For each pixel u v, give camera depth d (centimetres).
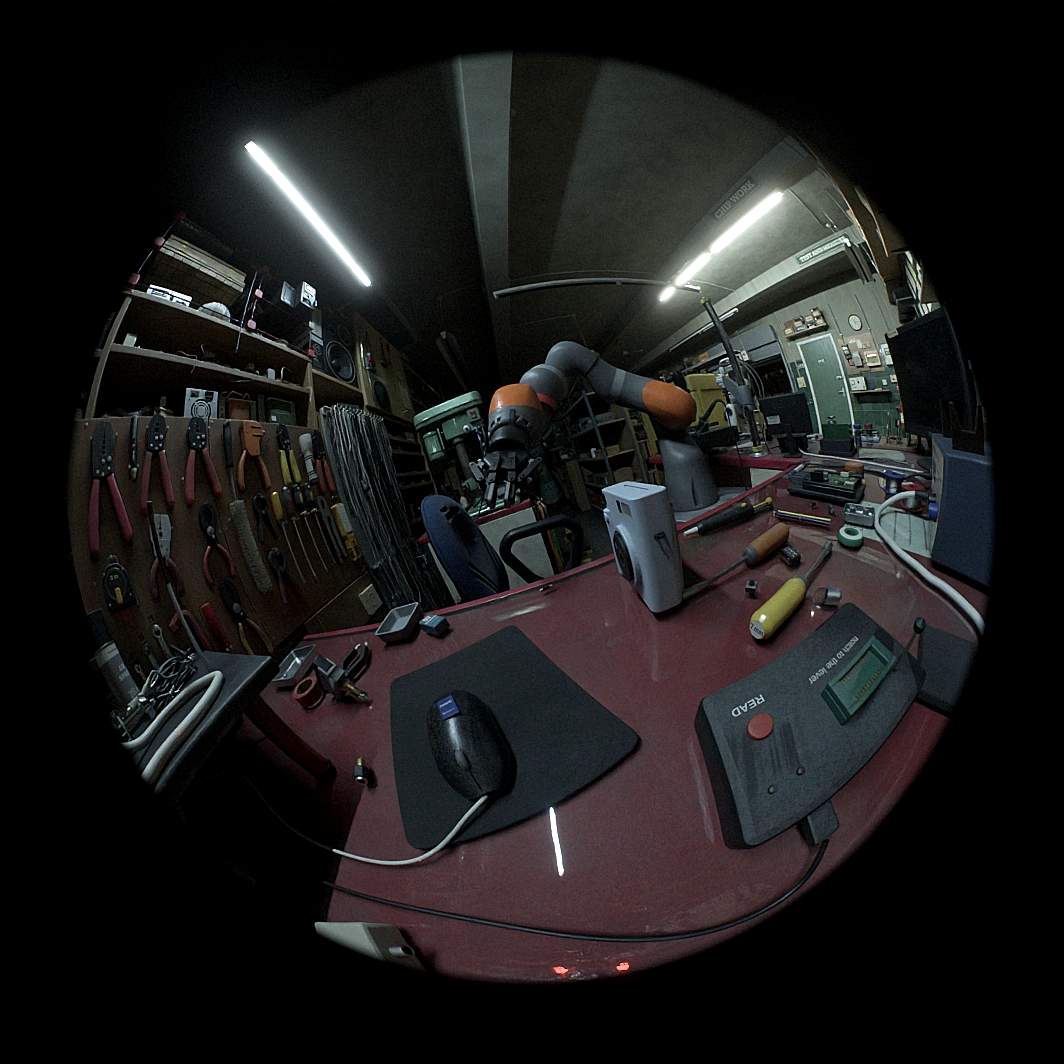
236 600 21.7
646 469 252.2
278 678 20.7
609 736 11.3
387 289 128.1
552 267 168.4
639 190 50.1
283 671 22.9
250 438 31.1
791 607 11.1
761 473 242.0
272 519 39.4
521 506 125.4
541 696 16.9
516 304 232.4
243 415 31.1
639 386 68.9
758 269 103.1
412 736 13.9
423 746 12.9
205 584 14.9
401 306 161.7
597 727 12.4
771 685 6.3
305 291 38.4
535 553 129.5
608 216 89.2
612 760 9.4
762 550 19.5
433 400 310.4
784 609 11.2
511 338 325.8
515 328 296.4
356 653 28.9
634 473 273.9
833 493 18.0
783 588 12.7
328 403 91.3
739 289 168.7
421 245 93.8
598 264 167.2
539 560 130.5
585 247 136.9
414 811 6.5
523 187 56.3
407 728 14.9
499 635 27.4
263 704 6.7
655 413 70.3
